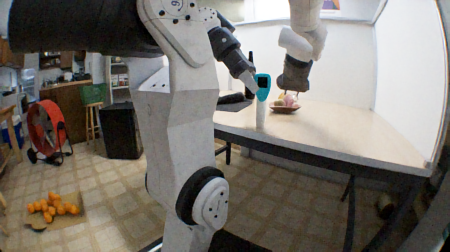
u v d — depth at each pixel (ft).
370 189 2.993
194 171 0.965
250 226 2.742
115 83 6.532
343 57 2.700
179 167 0.856
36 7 0.165
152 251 1.212
